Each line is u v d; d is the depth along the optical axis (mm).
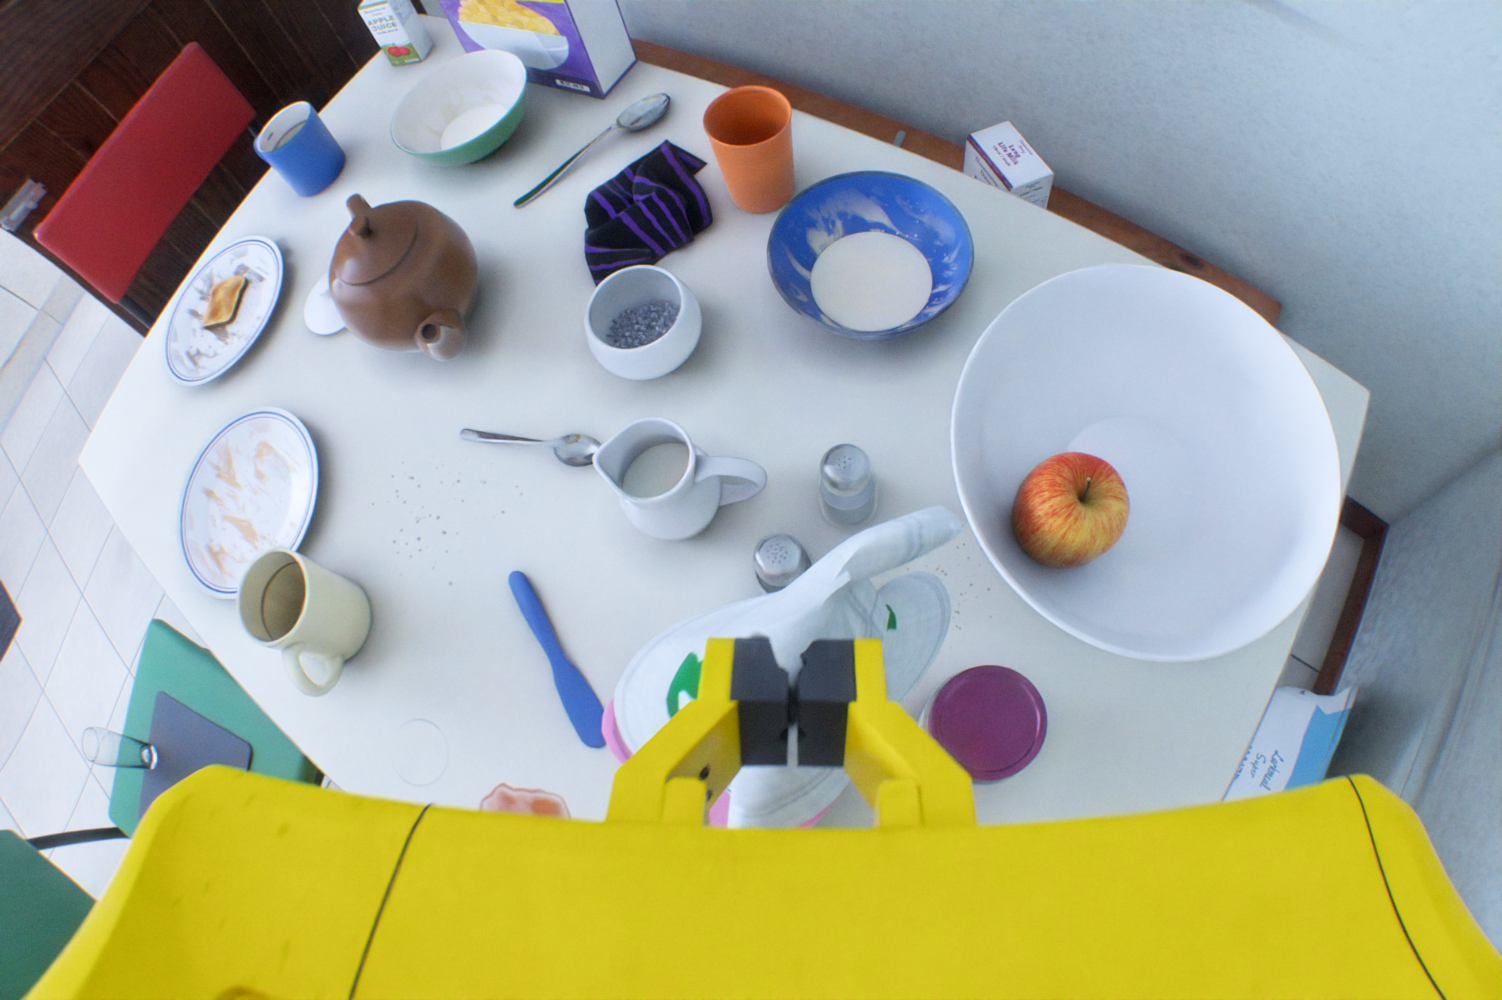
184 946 78
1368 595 1163
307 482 693
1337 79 617
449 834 101
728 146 640
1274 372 545
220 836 95
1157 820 100
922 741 125
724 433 668
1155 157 917
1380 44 547
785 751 141
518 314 733
